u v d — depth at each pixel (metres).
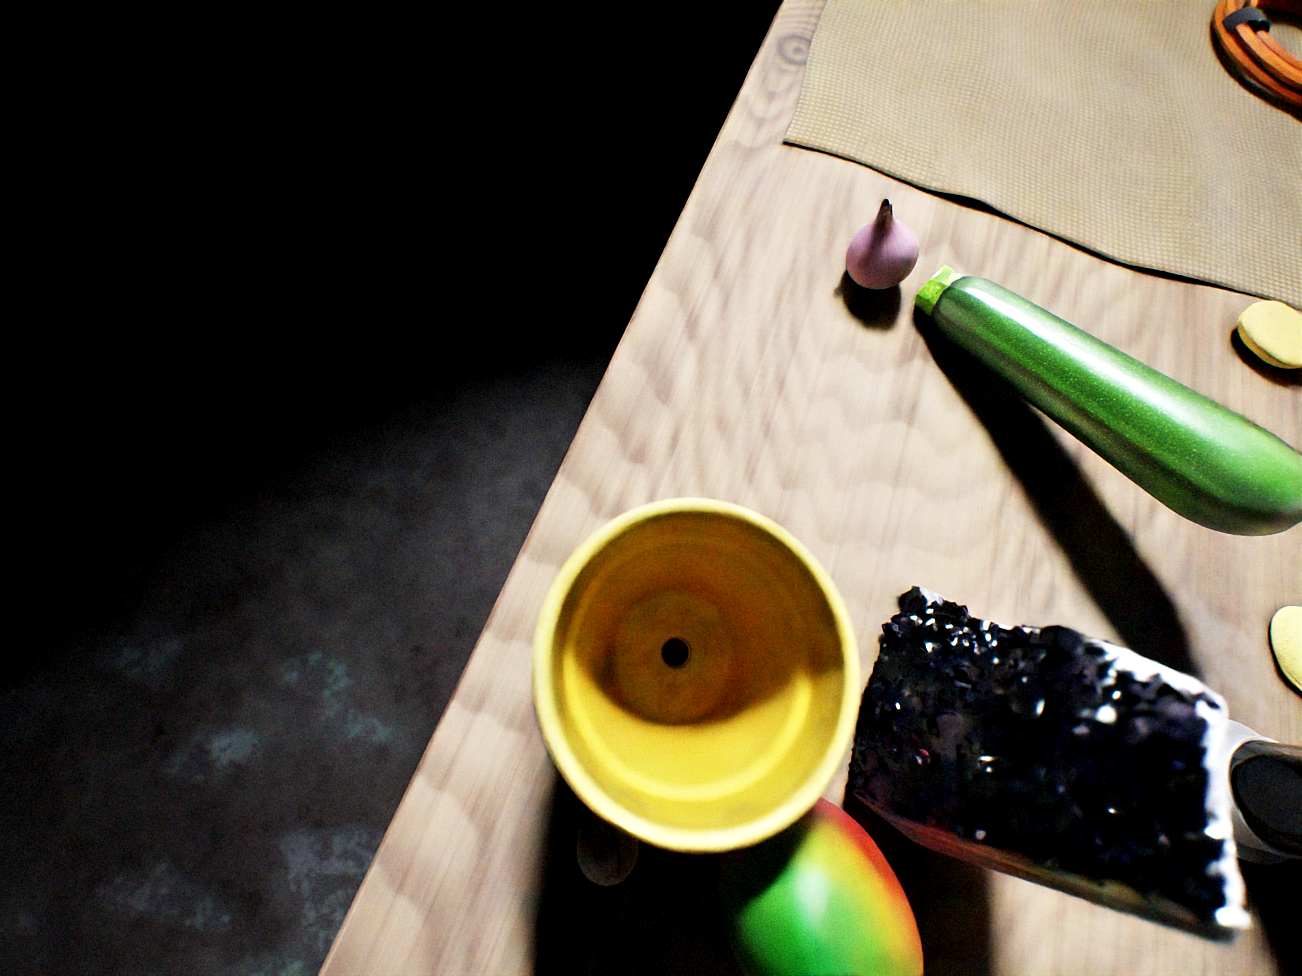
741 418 0.295
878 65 0.402
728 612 0.239
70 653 0.982
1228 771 0.235
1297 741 0.259
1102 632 0.270
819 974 0.144
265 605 1.035
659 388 0.297
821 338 0.317
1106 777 0.140
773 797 0.157
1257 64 0.418
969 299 0.293
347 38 1.574
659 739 0.213
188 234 1.304
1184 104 0.411
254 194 1.360
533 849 0.220
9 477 1.079
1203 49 0.439
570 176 1.460
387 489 1.130
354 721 0.980
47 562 1.031
